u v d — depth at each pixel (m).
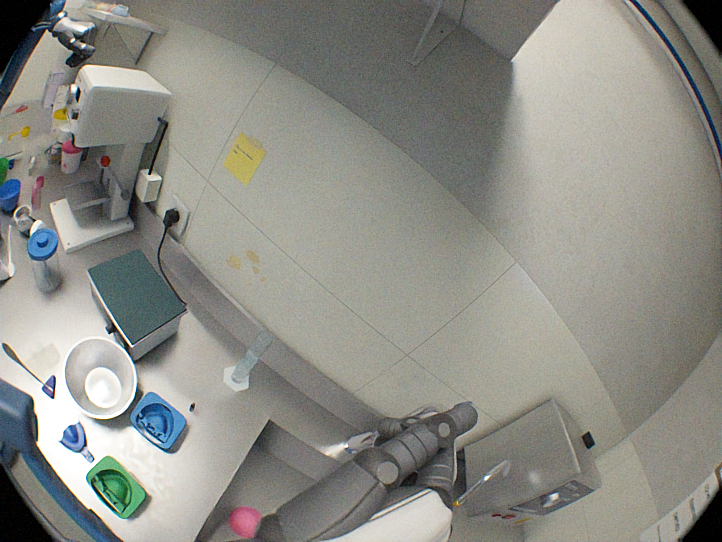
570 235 0.372
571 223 0.365
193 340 0.505
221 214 0.502
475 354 0.496
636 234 0.327
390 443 0.125
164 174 0.498
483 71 0.310
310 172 0.434
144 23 0.248
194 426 0.367
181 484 0.258
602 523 0.288
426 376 0.541
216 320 0.595
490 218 0.399
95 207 0.440
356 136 0.396
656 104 0.202
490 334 0.474
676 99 0.159
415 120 0.368
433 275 0.456
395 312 0.498
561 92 0.285
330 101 0.380
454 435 0.135
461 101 0.340
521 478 0.369
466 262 0.435
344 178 0.426
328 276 0.499
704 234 0.237
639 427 0.477
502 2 0.165
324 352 0.573
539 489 0.310
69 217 0.347
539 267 0.407
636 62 0.181
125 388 0.299
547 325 0.440
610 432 0.512
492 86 0.317
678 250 0.291
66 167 0.372
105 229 0.444
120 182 0.412
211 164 0.464
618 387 0.449
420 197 0.413
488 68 0.306
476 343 0.487
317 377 0.585
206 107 0.418
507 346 0.475
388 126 0.380
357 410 0.603
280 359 0.590
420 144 0.381
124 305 0.336
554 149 0.329
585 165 0.321
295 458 0.560
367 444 0.537
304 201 0.455
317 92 0.377
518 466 0.403
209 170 0.470
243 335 0.590
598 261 0.371
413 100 0.356
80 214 0.384
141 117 0.341
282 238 0.491
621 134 0.272
